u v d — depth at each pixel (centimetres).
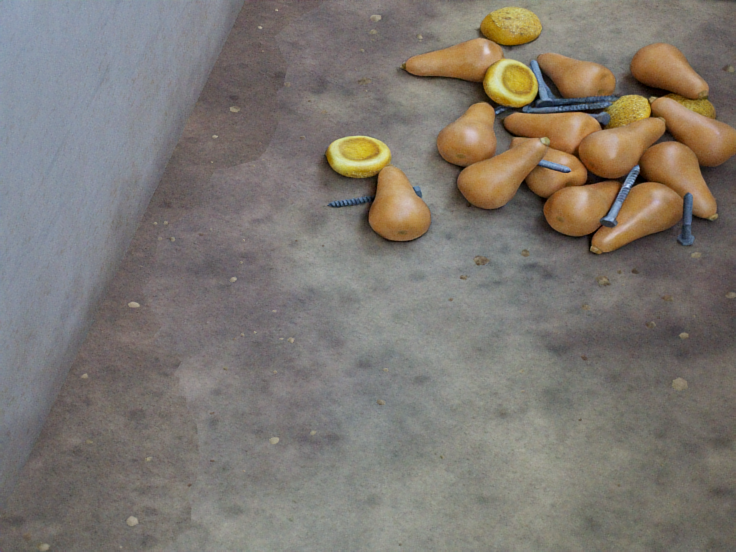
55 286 141.9
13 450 141.1
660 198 168.3
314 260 167.5
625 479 148.3
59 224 138.2
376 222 166.7
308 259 167.5
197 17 174.3
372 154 175.0
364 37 195.8
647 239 171.8
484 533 143.2
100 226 153.2
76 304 151.2
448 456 149.4
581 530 143.9
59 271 142.0
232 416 151.8
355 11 199.6
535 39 196.9
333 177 177.0
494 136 176.7
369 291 164.5
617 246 168.5
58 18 123.3
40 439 148.6
